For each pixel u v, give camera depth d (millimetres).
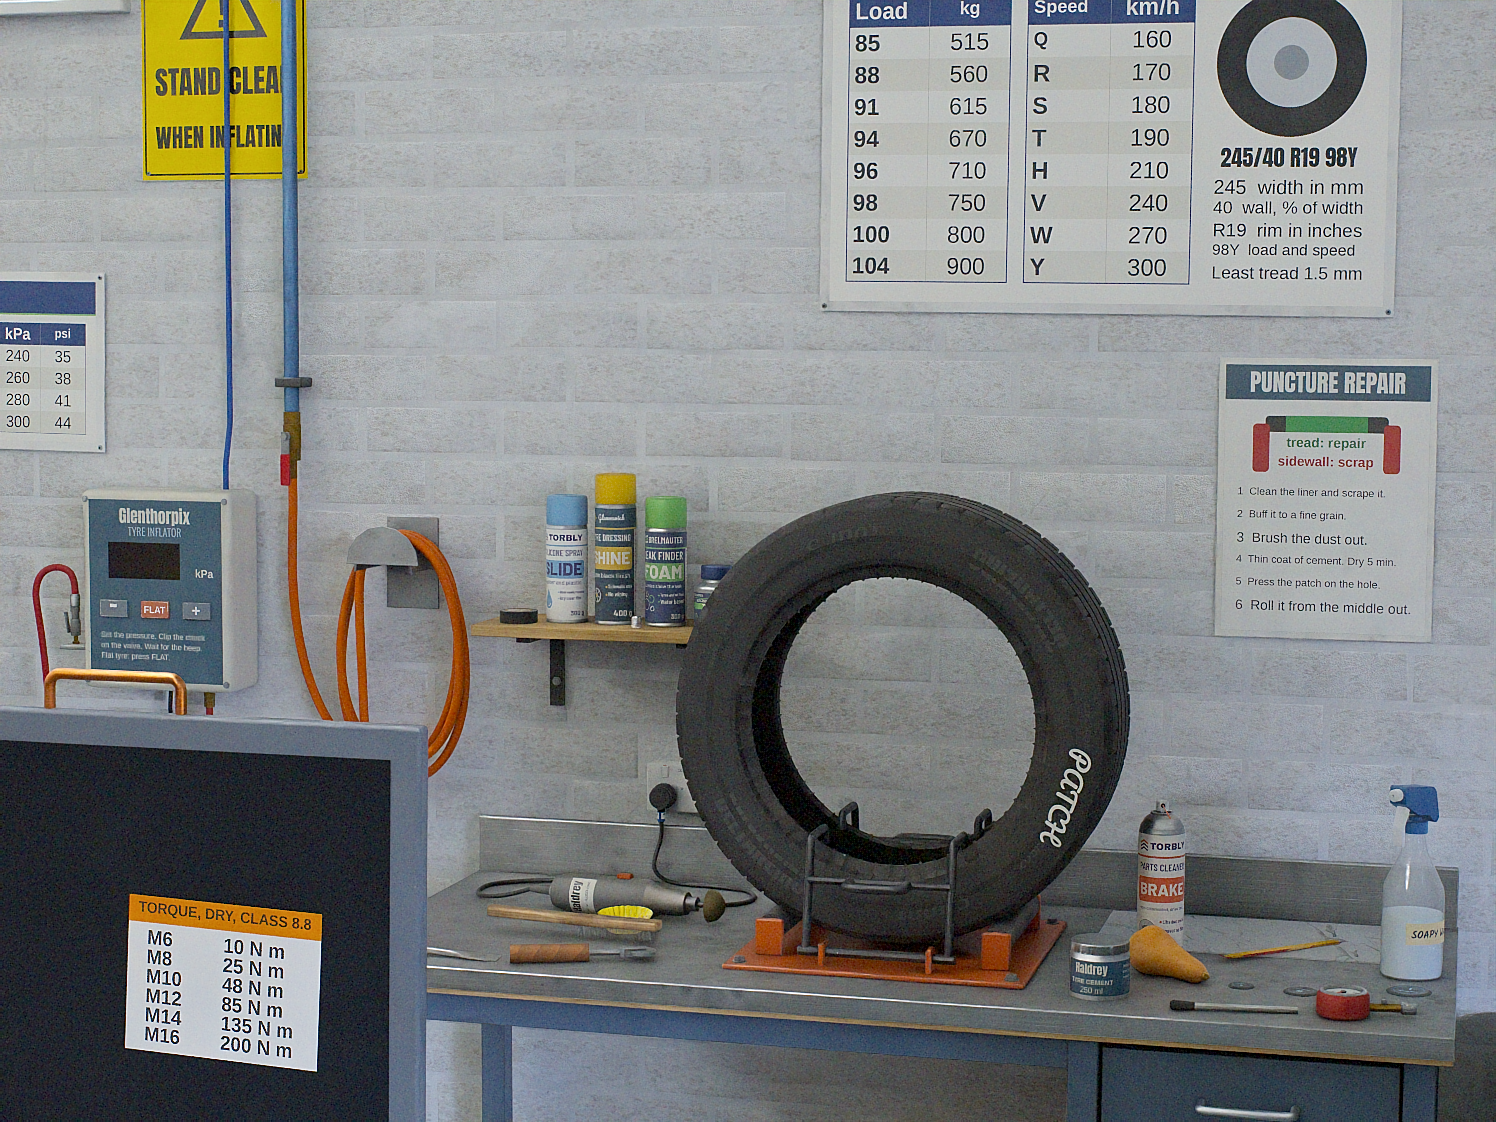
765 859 3795
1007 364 4139
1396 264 3975
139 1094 2589
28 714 2602
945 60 4119
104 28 4489
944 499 3776
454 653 4370
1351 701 4046
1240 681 4086
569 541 4216
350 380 4425
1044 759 3690
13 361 4578
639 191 4271
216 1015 2562
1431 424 3976
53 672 2599
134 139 4493
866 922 3766
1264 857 4062
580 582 4230
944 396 4169
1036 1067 4218
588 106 4280
